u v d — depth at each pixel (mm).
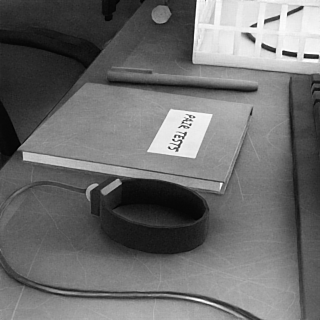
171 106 600
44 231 437
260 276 406
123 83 675
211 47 773
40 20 3917
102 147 522
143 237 418
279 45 714
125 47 773
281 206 479
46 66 3248
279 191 498
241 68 730
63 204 467
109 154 512
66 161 511
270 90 677
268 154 551
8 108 2788
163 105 601
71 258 413
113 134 543
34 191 481
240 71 722
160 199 470
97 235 436
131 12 4159
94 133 543
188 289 392
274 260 421
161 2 958
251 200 484
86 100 603
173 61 740
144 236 418
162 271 406
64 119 564
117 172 504
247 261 419
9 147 1370
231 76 707
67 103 595
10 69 3189
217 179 486
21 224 443
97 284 392
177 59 746
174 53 764
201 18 758
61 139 531
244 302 384
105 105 595
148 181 466
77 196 478
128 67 716
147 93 624
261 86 686
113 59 735
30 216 452
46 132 541
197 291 390
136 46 780
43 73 3163
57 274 398
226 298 386
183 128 559
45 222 447
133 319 367
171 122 569
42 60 3320
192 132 553
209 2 858
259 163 536
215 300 384
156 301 381
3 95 2907
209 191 490
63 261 410
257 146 563
